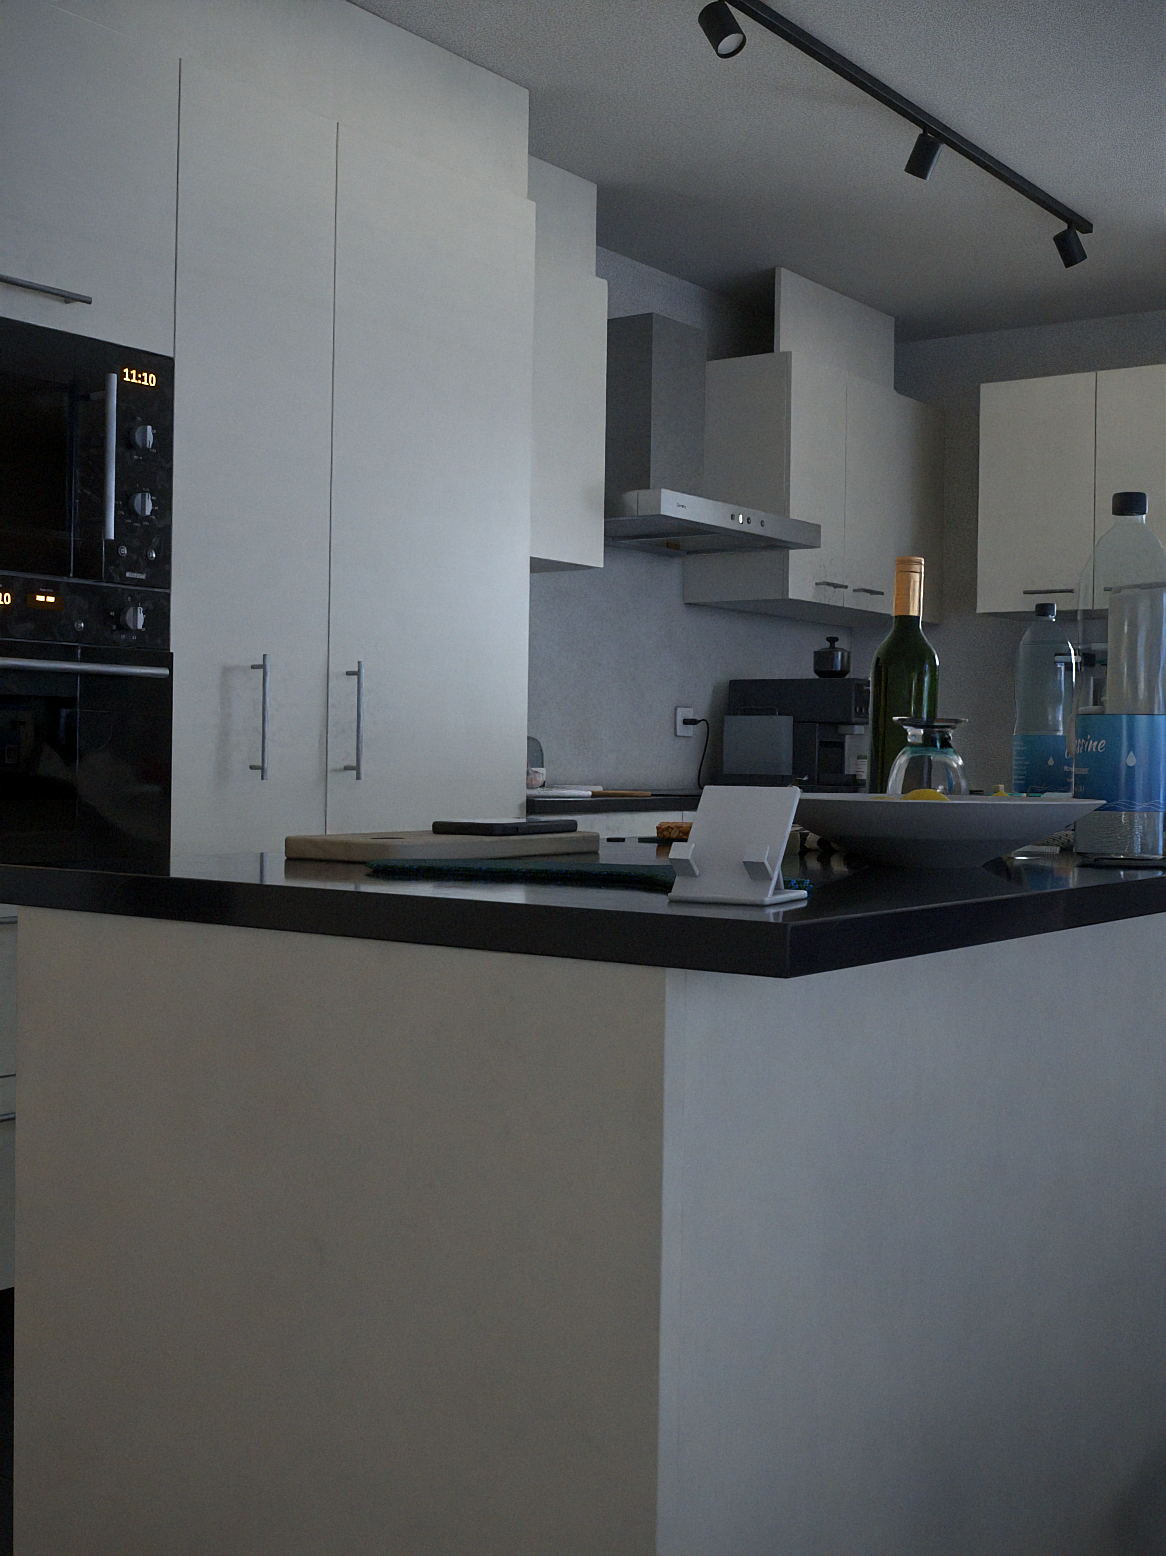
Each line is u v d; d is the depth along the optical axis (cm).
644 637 526.5
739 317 566.7
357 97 345.2
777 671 587.7
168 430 306.4
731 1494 109.2
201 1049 124.8
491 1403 109.9
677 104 395.3
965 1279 135.7
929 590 600.1
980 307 566.9
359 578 344.6
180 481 308.9
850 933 103.1
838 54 364.4
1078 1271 154.2
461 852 151.1
